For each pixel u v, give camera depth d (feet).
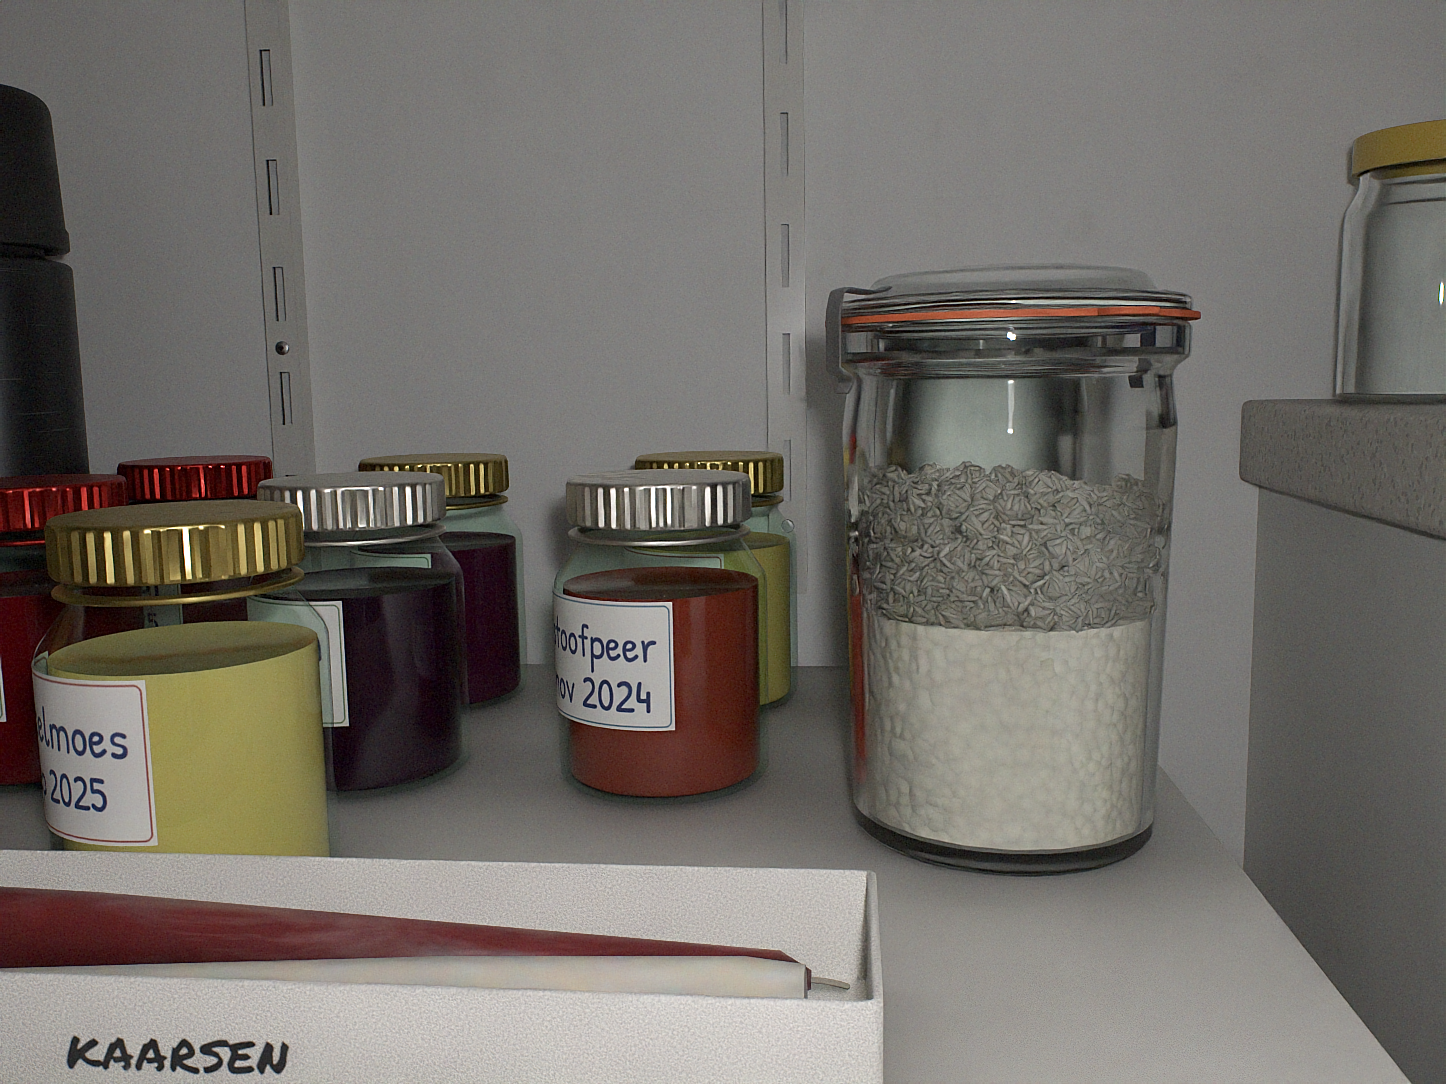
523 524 2.030
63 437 1.759
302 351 2.003
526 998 0.756
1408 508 1.323
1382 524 1.464
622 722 1.317
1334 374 1.876
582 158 1.943
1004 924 1.044
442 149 1.962
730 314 1.952
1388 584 1.448
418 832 1.276
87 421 2.080
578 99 1.932
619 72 1.920
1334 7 1.809
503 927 0.915
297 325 1.985
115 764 1.001
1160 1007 0.905
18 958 0.912
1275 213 1.854
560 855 1.209
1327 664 1.634
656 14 1.903
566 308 1.977
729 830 1.268
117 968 0.848
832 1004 0.738
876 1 1.869
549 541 2.030
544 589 2.041
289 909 0.930
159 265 2.033
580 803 1.355
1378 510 1.398
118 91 2.001
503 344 1.994
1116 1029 0.876
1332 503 1.537
